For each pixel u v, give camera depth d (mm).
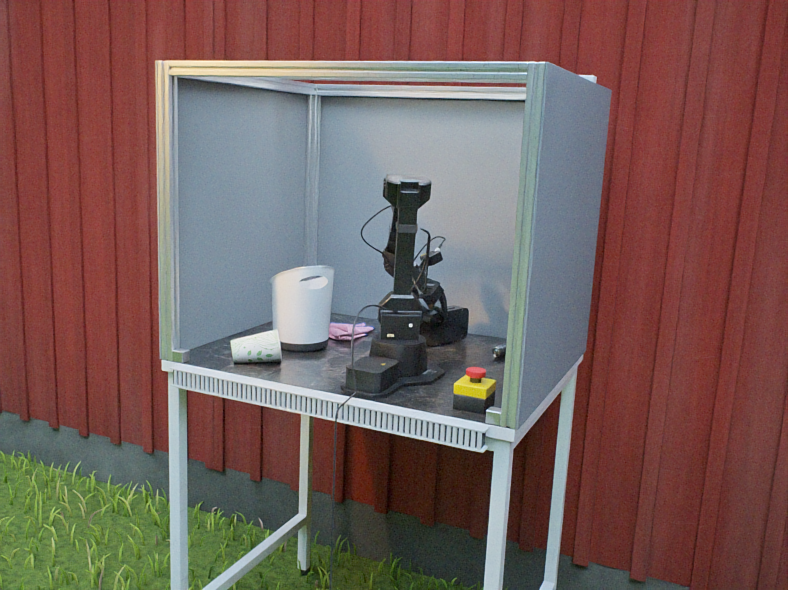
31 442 3282
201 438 2884
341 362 1866
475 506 2442
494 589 1566
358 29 2345
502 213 2106
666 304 2103
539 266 1472
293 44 2460
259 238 2130
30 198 3050
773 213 1972
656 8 2007
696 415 2131
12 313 3199
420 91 2123
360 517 2648
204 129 1861
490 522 1546
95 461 3140
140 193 2798
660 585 2252
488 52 2207
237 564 2196
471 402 1560
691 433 2144
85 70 2830
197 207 1873
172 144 1731
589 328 2215
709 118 1997
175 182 1746
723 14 1946
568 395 2070
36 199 3037
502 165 2085
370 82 2372
